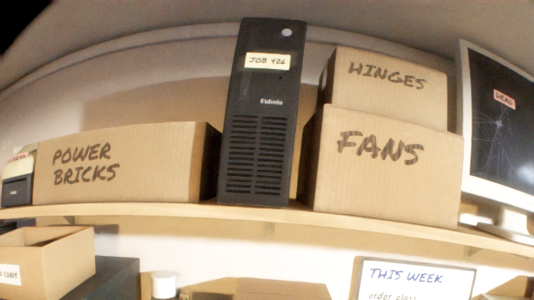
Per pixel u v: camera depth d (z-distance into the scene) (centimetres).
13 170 41.8
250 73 38.2
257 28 35.9
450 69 64.6
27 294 41.8
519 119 51.3
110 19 44.5
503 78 48.5
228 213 46.1
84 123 65.1
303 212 46.8
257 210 46.3
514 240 52.5
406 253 80.6
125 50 59.9
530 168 54.5
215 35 60.0
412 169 47.0
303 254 79.3
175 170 44.6
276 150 42.1
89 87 61.9
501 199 56.4
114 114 65.6
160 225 75.0
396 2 42.6
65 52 53.5
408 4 42.1
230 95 38.9
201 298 80.9
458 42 46.7
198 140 43.6
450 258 81.7
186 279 79.3
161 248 76.6
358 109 43.7
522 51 40.8
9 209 42.0
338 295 82.7
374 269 80.1
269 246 78.2
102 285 56.3
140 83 63.9
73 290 51.5
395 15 48.9
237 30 60.0
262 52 37.2
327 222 47.3
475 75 48.9
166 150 43.6
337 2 47.9
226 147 41.0
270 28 36.0
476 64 48.0
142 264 77.4
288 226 77.2
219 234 76.7
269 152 41.7
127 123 66.8
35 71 53.5
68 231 58.3
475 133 52.8
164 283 70.5
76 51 56.6
